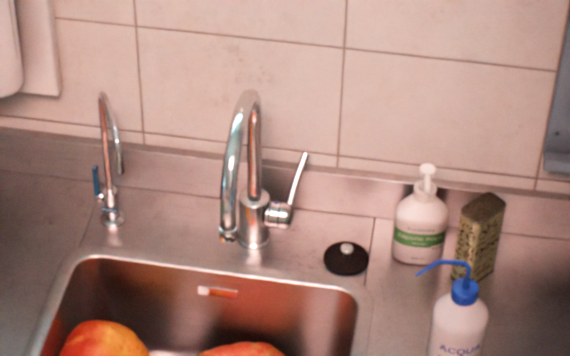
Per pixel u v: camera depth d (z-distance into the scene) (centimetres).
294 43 172.3
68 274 178.3
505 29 163.9
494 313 171.2
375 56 170.9
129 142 189.6
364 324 170.0
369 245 182.5
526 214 180.8
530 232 182.8
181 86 181.1
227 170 152.4
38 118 190.8
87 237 184.5
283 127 182.2
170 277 181.2
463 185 180.9
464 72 169.6
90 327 176.0
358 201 185.7
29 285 176.7
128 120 187.3
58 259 180.9
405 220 174.2
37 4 173.1
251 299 180.6
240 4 170.0
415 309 172.2
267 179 186.5
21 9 174.2
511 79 168.7
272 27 171.4
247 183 176.8
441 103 173.7
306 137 182.5
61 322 175.4
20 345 167.7
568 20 159.7
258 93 179.1
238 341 186.7
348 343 179.5
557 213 179.5
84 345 172.3
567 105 168.0
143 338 190.6
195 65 178.2
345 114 178.4
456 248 173.2
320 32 170.3
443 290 175.0
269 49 173.8
